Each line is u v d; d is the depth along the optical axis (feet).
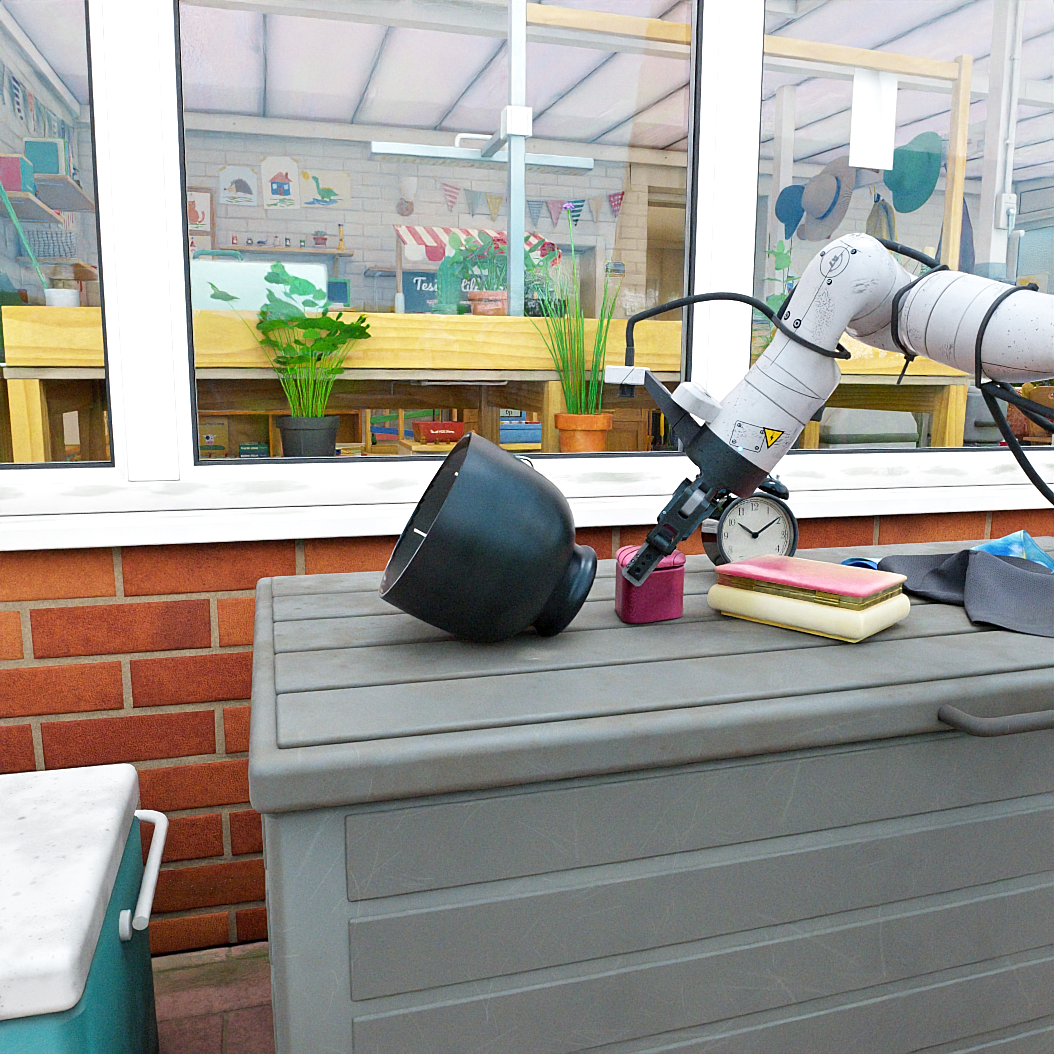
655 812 2.084
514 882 2.023
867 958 2.347
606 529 4.246
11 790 3.002
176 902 3.962
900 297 2.341
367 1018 1.968
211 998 3.704
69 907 2.341
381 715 1.979
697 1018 2.222
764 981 2.262
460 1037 2.041
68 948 2.182
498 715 1.986
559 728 1.969
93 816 2.836
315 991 1.931
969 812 2.374
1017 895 2.466
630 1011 2.161
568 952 2.083
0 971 2.111
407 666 2.317
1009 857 2.432
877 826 2.292
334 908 1.911
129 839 3.075
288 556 3.848
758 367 2.546
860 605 2.499
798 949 2.275
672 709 2.083
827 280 2.388
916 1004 2.428
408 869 1.934
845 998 2.363
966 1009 2.487
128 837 3.081
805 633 2.645
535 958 2.061
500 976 2.054
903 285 2.408
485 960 2.025
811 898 2.259
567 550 2.394
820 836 2.245
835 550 3.944
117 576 3.673
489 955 2.025
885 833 2.304
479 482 2.279
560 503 2.418
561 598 2.456
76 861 2.567
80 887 2.437
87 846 2.652
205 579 3.765
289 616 2.790
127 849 3.013
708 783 2.112
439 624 2.414
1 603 3.565
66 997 2.164
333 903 1.909
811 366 2.457
